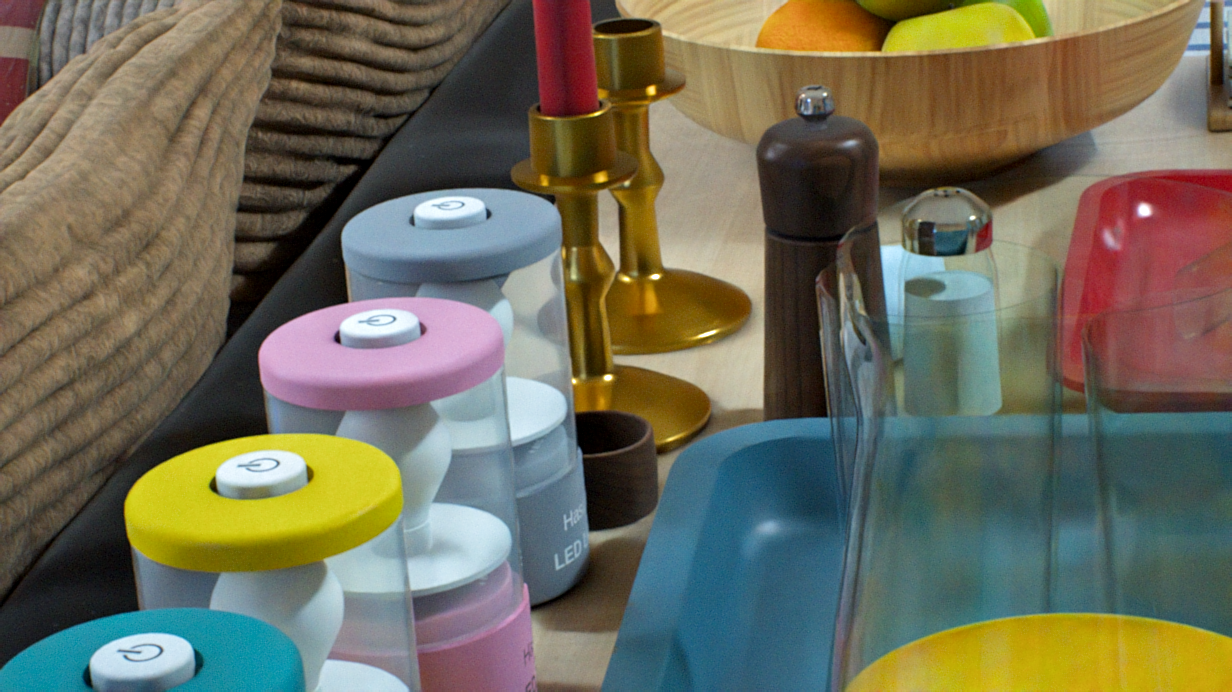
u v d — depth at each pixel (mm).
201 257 1399
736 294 1250
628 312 1223
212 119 1474
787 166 1035
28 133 1369
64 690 669
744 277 1292
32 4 2403
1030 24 1433
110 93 1416
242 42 1539
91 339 1266
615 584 1007
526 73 1827
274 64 1711
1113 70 1324
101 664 672
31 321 1219
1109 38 1308
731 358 1201
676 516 966
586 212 1111
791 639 947
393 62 1781
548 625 981
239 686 666
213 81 1492
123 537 1198
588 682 940
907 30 1373
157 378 1329
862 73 1297
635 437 1075
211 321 1420
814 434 1023
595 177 1096
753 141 1361
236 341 1432
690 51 1340
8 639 1124
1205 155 1408
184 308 1356
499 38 1918
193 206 1390
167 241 1342
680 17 1486
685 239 1346
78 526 1223
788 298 1053
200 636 691
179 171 1394
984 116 1311
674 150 1478
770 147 1041
